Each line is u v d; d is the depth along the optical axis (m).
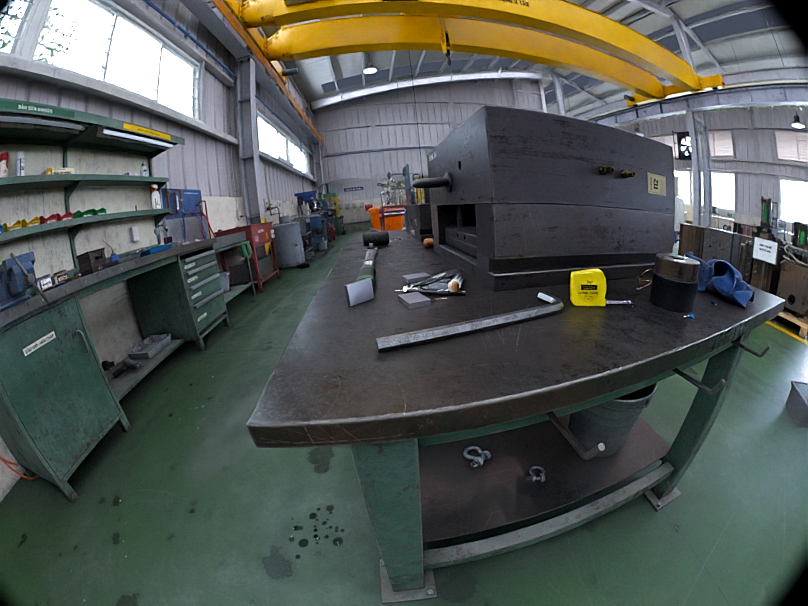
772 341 0.988
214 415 1.292
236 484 0.887
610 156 0.417
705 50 3.018
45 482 0.572
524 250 0.470
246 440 1.128
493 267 0.501
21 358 0.504
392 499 0.357
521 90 11.695
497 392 0.232
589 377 0.228
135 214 1.683
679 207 5.602
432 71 10.090
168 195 2.312
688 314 0.305
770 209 1.132
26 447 0.455
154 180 1.880
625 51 3.111
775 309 0.256
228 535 0.669
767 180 4.031
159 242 2.254
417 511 0.373
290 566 0.595
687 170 8.439
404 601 0.492
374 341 0.350
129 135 1.335
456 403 0.225
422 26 4.140
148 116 1.983
